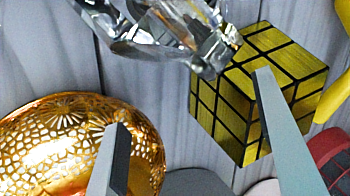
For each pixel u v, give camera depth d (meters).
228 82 0.252
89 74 0.246
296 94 0.257
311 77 0.255
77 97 0.228
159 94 0.287
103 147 0.176
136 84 0.271
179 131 0.324
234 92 0.250
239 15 0.283
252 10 0.286
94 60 0.242
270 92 0.153
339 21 0.350
